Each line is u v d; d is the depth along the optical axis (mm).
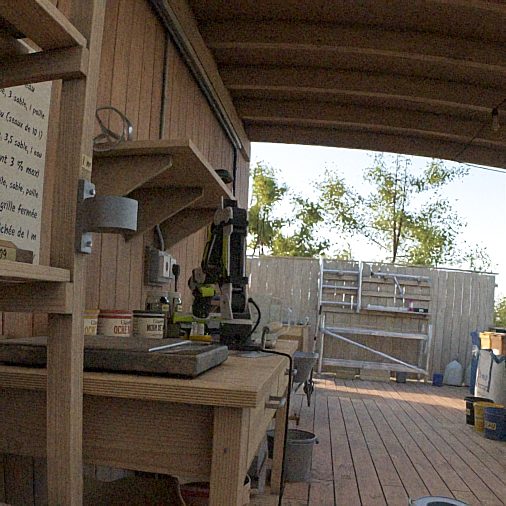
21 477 1332
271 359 1312
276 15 2426
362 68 2917
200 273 1747
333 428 4701
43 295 713
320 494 2940
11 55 673
